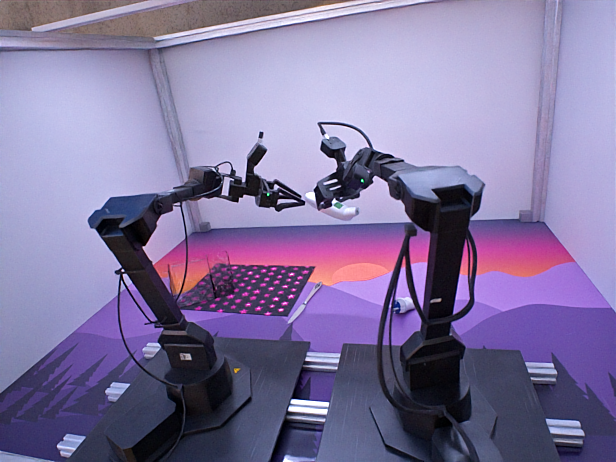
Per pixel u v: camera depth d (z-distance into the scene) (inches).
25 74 42.00
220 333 43.23
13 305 40.09
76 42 46.79
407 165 25.96
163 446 28.21
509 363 31.72
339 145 35.85
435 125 58.33
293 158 65.39
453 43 53.69
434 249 20.79
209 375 30.33
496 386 29.76
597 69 39.70
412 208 19.96
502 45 52.42
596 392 29.61
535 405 27.69
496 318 39.42
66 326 46.30
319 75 59.39
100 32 68.06
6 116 39.88
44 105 44.23
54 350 44.12
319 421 30.32
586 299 40.19
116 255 24.62
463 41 53.32
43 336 43.30
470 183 19.80
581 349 33.92
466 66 54.40
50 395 37.28
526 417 26.90
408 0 51.61
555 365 32.69
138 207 23.85
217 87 63.71
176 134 66.90
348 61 57.70
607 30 37.22
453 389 25.98
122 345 43.43
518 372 30.72
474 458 21.84
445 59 54.67
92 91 51.16
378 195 64.48
